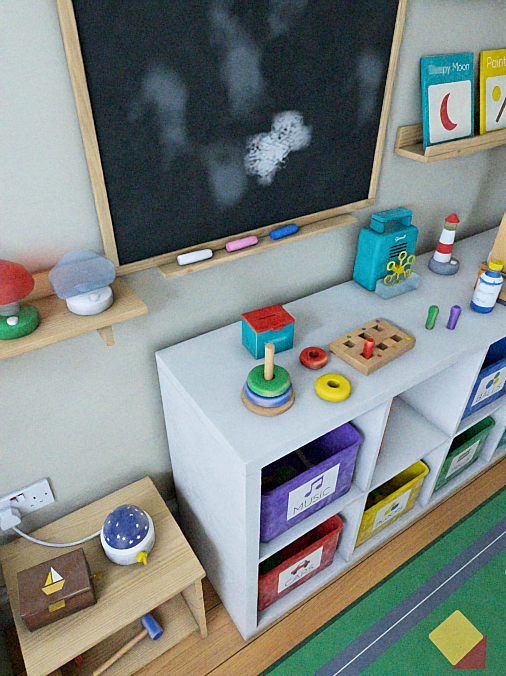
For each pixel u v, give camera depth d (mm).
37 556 1141
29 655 973
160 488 1435
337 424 970
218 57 861
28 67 723
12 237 836
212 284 1141
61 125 788
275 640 1323
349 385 992
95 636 1002
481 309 1242
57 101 767
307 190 1139
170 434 1254
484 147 1275
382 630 1338
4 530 1130
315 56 968
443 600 1403
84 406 1115
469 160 1450
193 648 1306
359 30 994
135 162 876
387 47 1055
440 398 1387
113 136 831
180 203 970
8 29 687
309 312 1249
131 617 1032
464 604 1394
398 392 1050
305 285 1328
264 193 1073
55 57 736
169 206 959
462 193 1518
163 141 885
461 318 1228
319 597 1416
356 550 1493
